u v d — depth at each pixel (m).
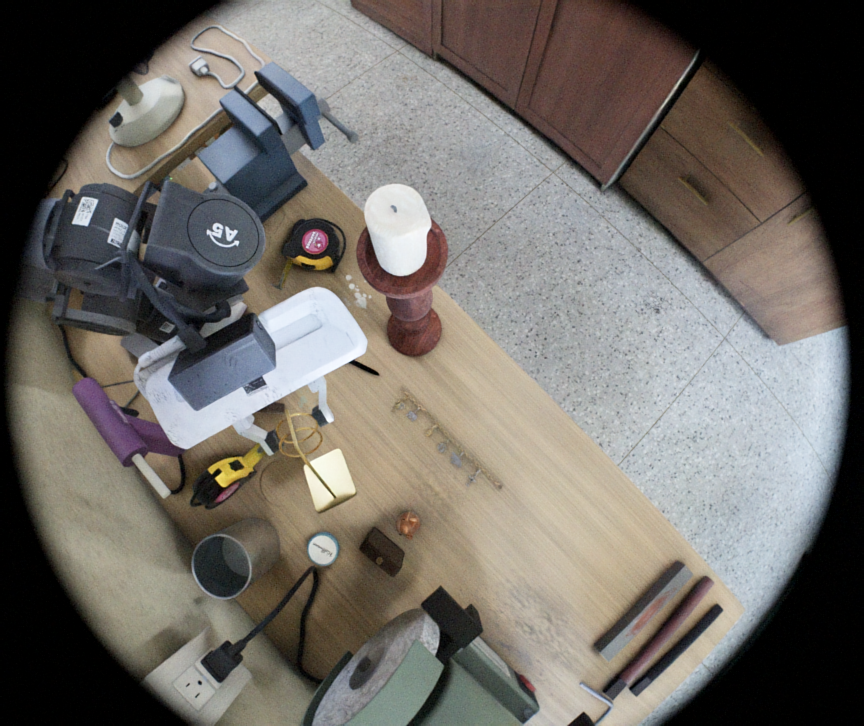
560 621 0.448
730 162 0.997
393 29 1.619
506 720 0.318
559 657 0.441
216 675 0.303
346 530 0.469
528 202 1.492
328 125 1.562
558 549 0.463
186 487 0.478
